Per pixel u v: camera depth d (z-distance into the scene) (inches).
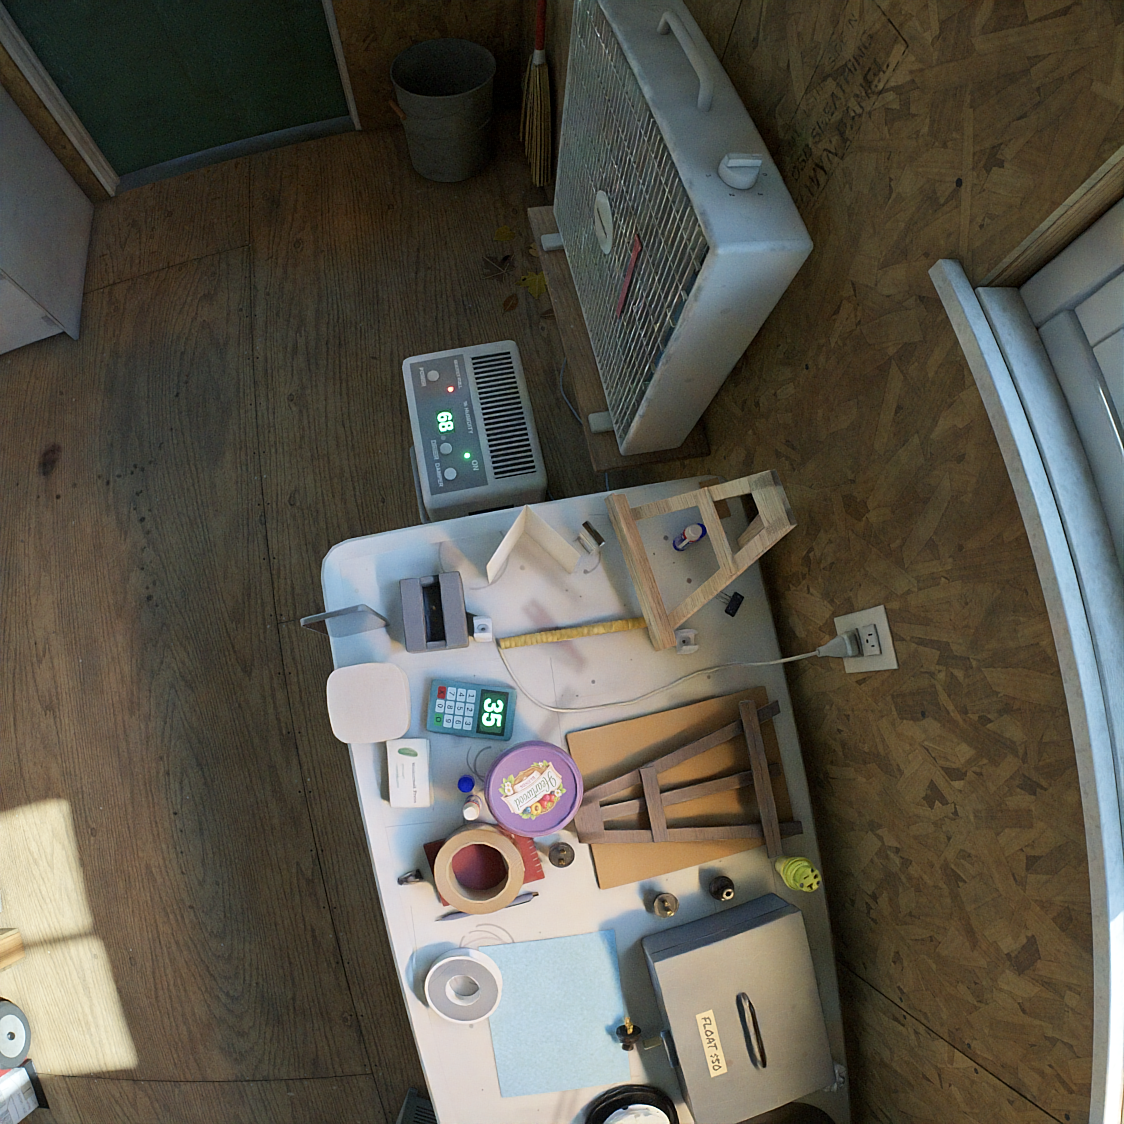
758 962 27.79
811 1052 26.87
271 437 66.15
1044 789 16.52
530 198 72.66
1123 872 13.05
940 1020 22.26
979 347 15.70
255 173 72.90
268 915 57.40
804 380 27.68
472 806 29.49
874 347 21.90
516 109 75.69
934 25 13.30
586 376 41.87
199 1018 54.90
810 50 19.30
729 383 35.98
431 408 46.56
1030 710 17.03
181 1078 53.37
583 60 27.64
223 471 65.35
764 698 33.40
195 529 64.15
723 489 26.75
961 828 21.03
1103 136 9.90
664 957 28.01
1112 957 12.59
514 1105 29.28
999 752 18.67
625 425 37.90
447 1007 29.27
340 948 57.08
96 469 65.07
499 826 31.91
